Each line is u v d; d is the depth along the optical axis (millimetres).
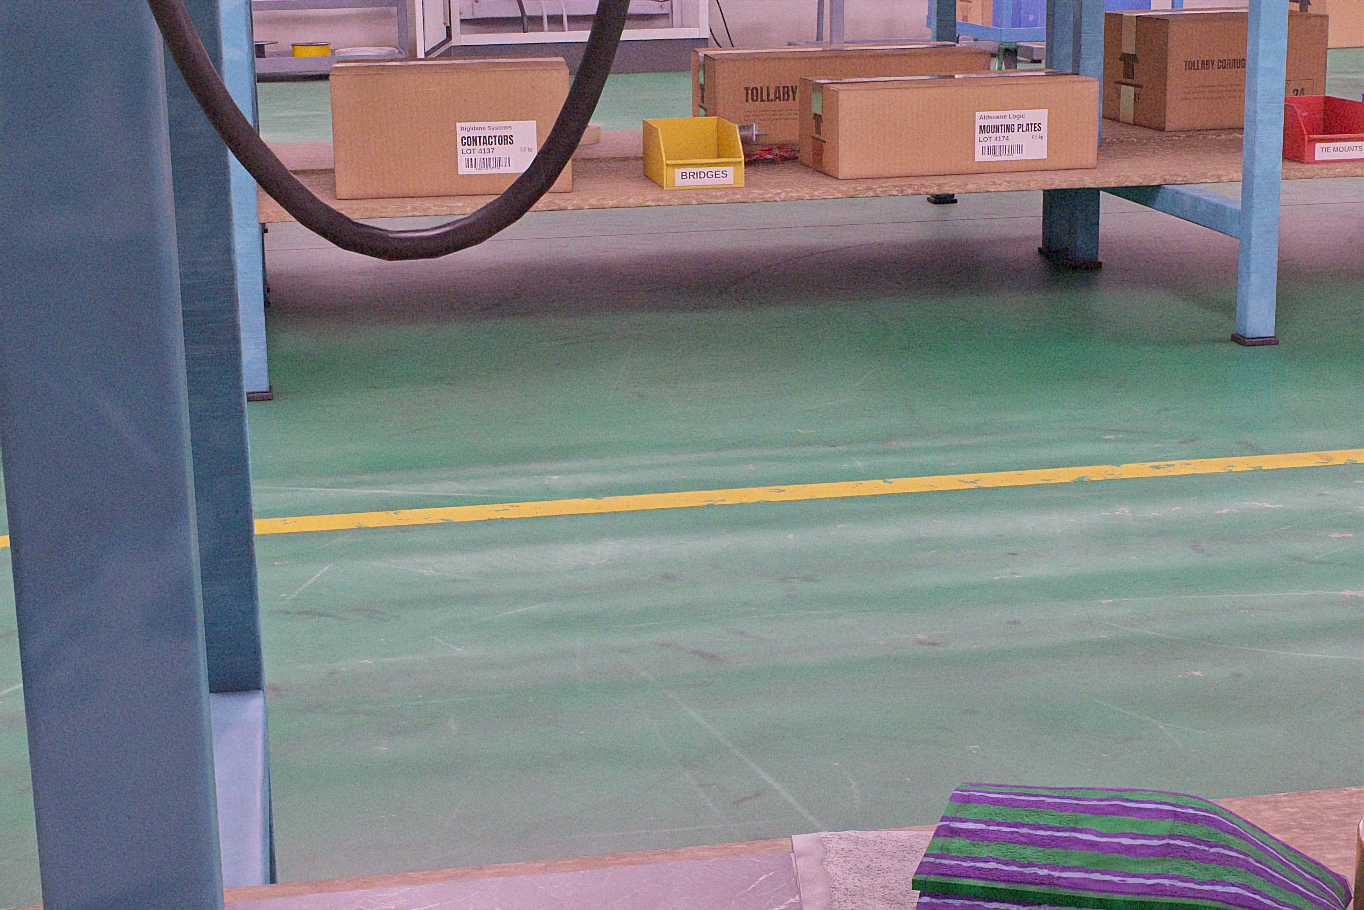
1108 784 1436
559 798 1430
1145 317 2962
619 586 1863
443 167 2900
